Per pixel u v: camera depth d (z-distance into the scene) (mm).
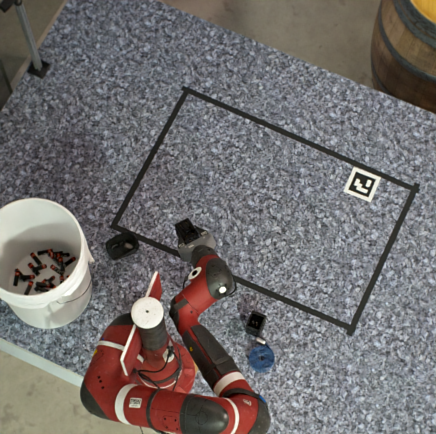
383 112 3631
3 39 4551
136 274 3435
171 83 3669
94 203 3518
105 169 3560
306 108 3636
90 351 3349
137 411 2791
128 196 3526
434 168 3561
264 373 3325
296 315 3389
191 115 3627
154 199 3523
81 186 3539
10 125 3614
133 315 2733
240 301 3405
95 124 3616
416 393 3304
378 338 3364
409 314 3390
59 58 3701
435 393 3304
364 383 3315
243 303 3402
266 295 3411
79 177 3550
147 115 3627
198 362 2909
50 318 3269
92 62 3696
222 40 3726
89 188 3536
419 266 3445
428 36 3750
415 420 3276
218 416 2660
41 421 3999
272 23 4578
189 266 3444
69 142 3593
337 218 3501
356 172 3556
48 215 3227
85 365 3334
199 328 2952
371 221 3497
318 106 3639
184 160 3571
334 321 3382
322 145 3590
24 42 4546
